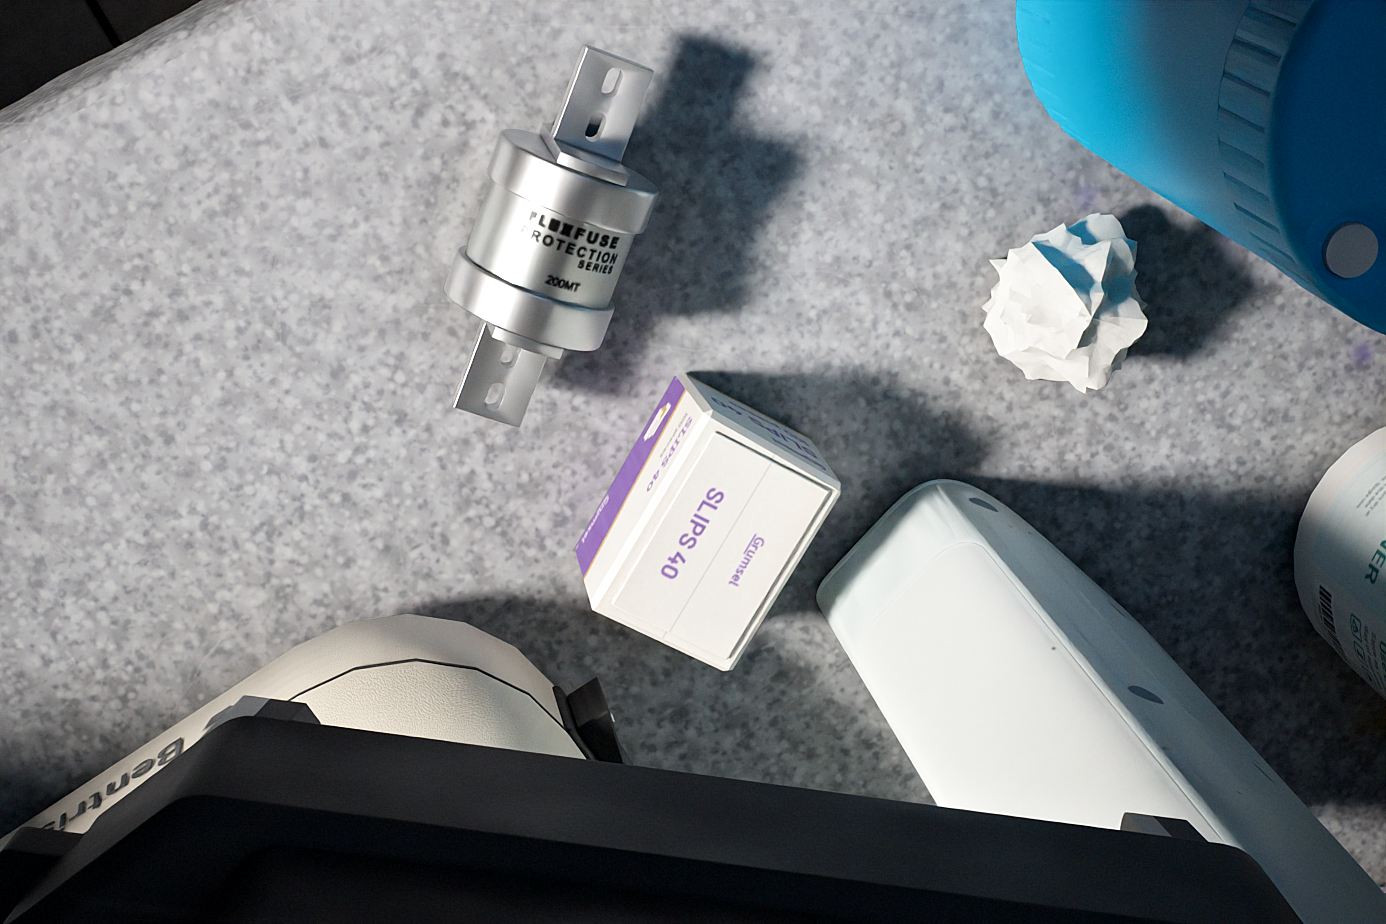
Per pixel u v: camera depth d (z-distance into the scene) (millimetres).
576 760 215
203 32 421
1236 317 466
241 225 428
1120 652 392
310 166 426
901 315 454
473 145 430
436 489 449
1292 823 351
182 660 451
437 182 431
